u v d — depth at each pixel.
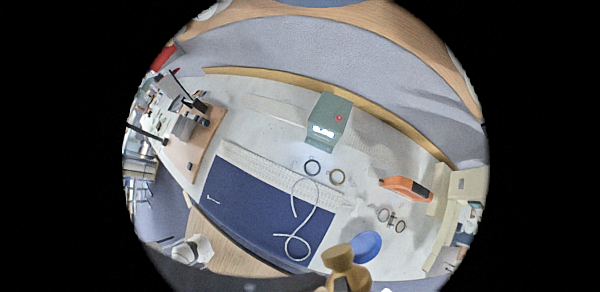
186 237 0.479
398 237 0.332
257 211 0.359
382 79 0.262
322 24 0.173
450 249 0.194
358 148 0.389
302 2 0.073
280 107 0.418
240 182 0.375
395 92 0.276
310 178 0.376
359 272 0.075
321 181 0.374
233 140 0.401
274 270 0.465
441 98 0.177
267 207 0.361
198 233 0.490
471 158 0.211
